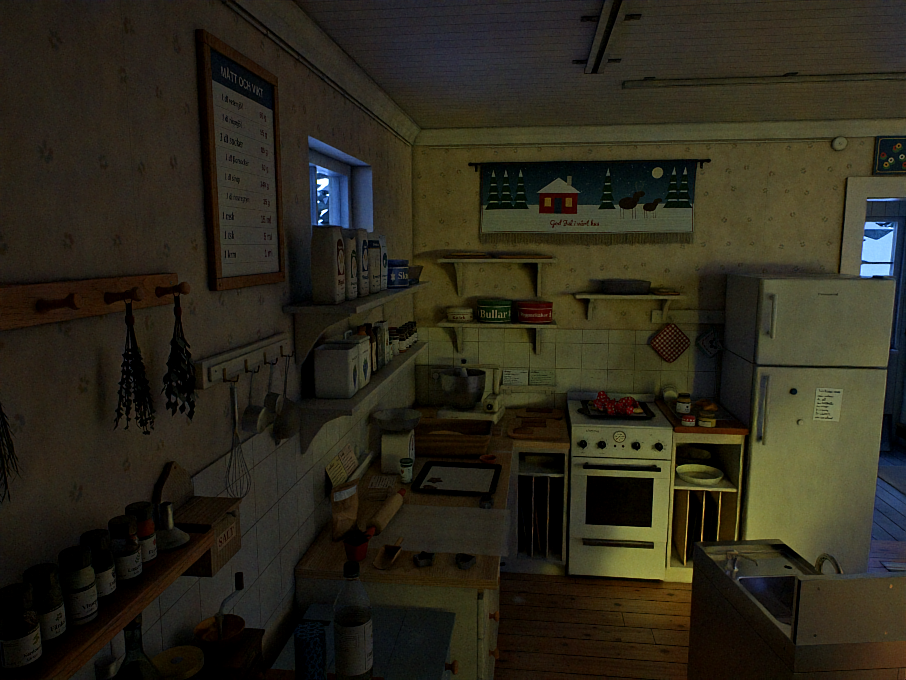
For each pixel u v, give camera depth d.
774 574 2.130
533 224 3.851
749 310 3.332
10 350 0.936
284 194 1.940
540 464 3.653
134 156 1.216
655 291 3.809
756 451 3.269
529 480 4.079
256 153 1.713
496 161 3.837
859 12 1.913
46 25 0.993
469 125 3.714
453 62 2.433
